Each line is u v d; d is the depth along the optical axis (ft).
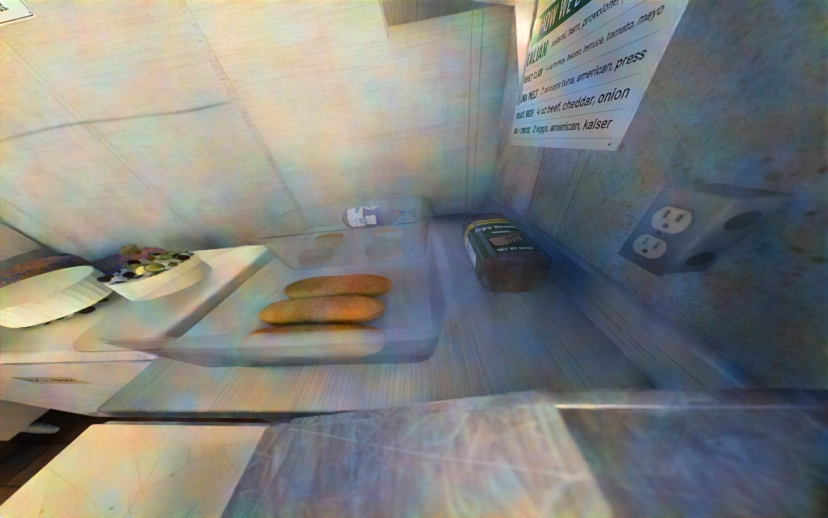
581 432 0.400
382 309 1.300
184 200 2.922
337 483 0.461
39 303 1.759
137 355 1.548
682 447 0.367
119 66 1.969
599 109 1.018
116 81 2.046
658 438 0.380
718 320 0.697
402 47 1.832
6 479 2.981
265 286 1.821
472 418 0.440
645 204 0.876
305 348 1.017
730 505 0.309
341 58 1.890
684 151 0.728
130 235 3.385
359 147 2.394
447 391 0.902
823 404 0.396
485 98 2.058
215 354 1.230
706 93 0.656
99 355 1.569
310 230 2.995
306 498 0.466
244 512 0.504
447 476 0.387
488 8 1.668
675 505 0.315
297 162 2.527
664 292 0.848
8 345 1.734
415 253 2.021
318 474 0.494
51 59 1.948
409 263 1.871
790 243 0.540
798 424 0.375
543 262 1.151
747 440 0.365
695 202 0.600
